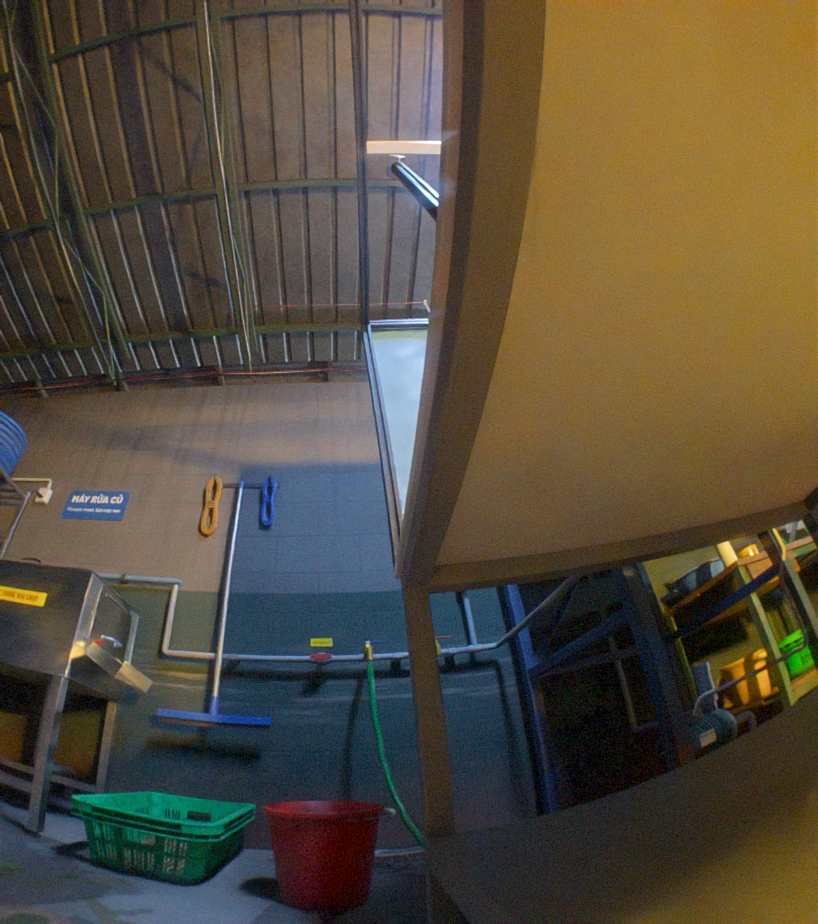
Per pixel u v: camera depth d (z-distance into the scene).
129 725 1.343
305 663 1.559
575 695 1.366
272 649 1.602
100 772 1.116
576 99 0.219
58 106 1.765
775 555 0.840
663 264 0.316
